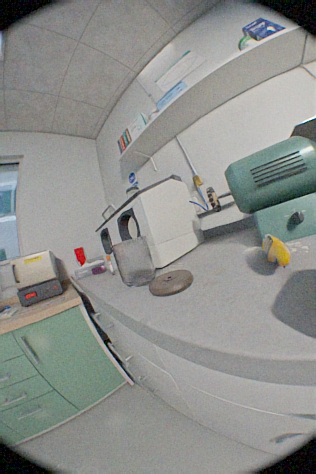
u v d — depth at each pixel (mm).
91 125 1134
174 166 696
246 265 155
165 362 145
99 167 1409
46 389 184
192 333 77
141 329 120
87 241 1143
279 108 201
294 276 73
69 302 449
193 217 494
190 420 188
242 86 238
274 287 80
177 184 470
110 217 432
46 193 902
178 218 406
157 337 99
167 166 731
